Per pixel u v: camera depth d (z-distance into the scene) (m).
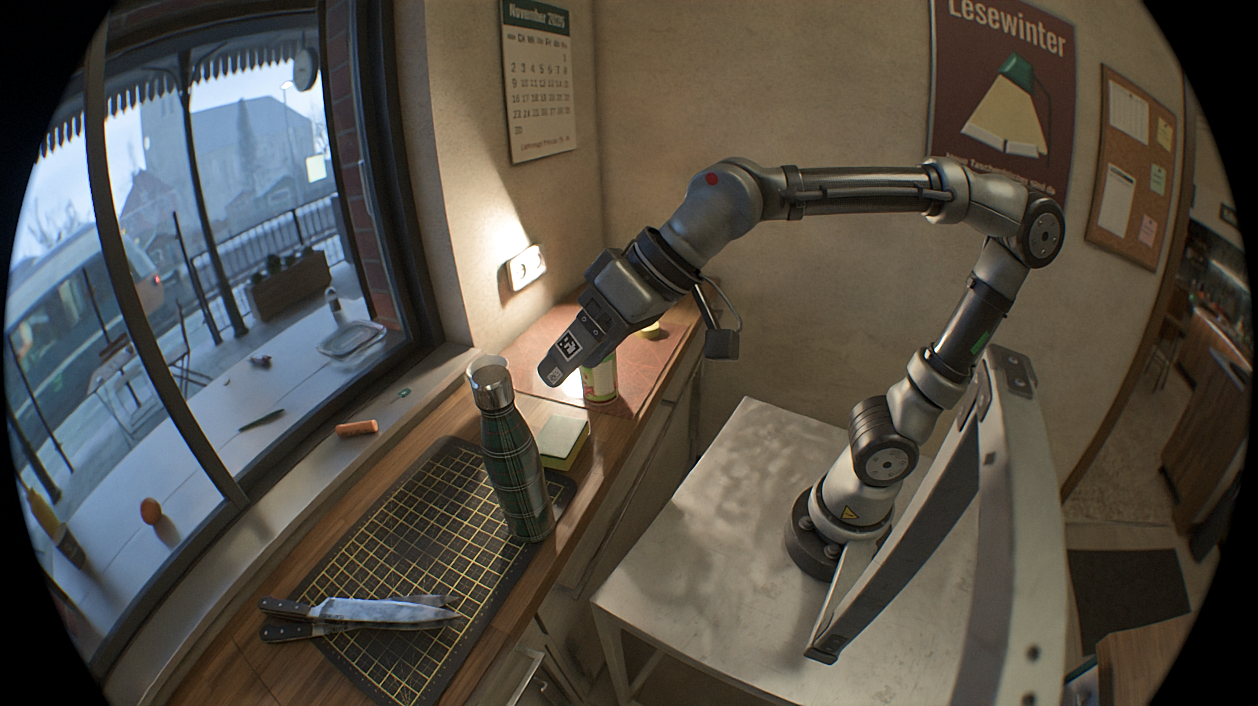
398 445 0.721
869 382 1.316
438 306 0.900
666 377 0.895
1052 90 0.568
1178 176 0.359
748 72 0.979
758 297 1.334
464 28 0.631
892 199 0.283
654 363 0.924
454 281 0.839
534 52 0.830
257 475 0.541
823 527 0.505
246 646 0.329
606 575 0.898
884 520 0.484
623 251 0.374
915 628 0.419
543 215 1.068
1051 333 0.918
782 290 1.289
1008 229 0.258
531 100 0.878
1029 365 0.161
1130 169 0.503
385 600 0.449
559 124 1.010
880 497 0.448
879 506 0.455
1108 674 0.171
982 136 0.768
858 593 0.293
